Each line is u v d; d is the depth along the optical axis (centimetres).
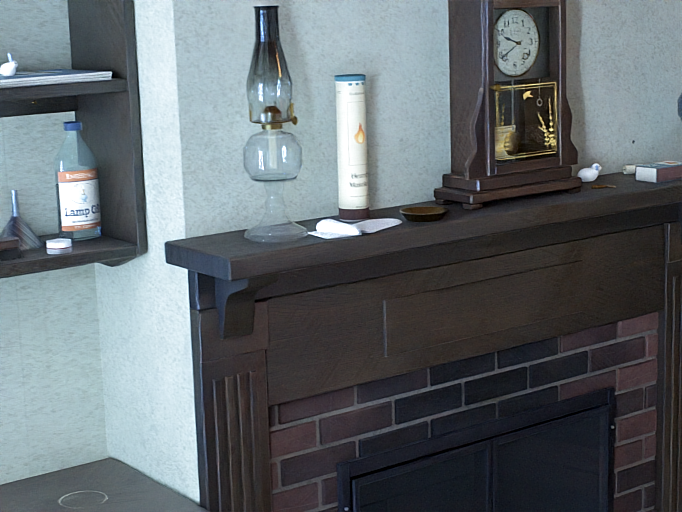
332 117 283.4
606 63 329.0
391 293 295.1
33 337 294.1
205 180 267.5
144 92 271.7
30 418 296.2
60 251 270.2
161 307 278.4
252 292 267.8
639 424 352.3
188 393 274.3
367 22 285.4
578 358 335.2
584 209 297.4
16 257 268.1
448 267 303.7
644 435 355.0
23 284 291.1
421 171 299.5
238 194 272.4
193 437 275.2
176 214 268.1
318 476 292.2
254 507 280.8
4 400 292.1
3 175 285.1
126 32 269.4
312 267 281.2
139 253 278.4
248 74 270.0
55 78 264.2
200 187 267.0
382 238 265.3
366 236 263.1
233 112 269.1
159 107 267.7
